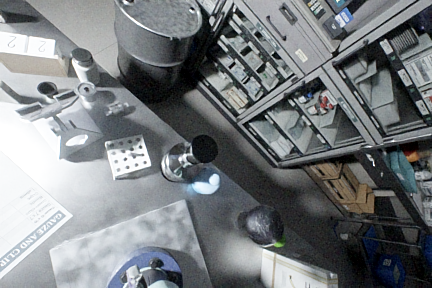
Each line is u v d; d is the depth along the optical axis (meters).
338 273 0.730
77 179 0.380
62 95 0.366
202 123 1.591
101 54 1.298
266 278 0.515
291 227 1.783
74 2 1.294
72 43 0.450
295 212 1.871
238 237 0.541
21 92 0.367
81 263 0.332
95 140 0.400
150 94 1.265
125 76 1.131
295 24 0.802
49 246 0.325
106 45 1.337
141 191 0.442
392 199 2.577
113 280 0.317
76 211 0.363
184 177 0.380
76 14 1.278
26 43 0.338
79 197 0.373
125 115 0.473
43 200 0.339
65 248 0.326
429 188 1.473
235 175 1.614
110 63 1.316
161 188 0.469
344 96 0.934
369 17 0.767
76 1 1.305
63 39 0.441
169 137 0.520
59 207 0.349
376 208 2.797
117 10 0.739
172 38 0.789
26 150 0.347
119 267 0.330
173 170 0.371
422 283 3.173
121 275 0.324
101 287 0.336
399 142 0.896
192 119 1.551
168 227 0.436
